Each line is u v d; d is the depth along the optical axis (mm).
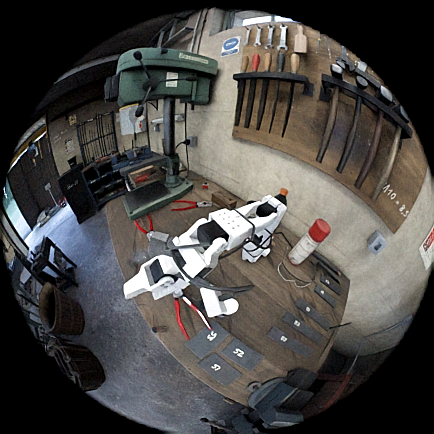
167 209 582
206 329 254
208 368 169
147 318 253
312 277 381
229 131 534
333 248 409
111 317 705
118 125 1422
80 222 1422
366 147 149
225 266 408
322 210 399
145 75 177
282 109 298
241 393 103
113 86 138
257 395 85
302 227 505
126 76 133
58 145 585
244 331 260
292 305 311
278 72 168
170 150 531
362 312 274
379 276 206
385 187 139
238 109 373
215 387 123
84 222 1474
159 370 462
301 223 501
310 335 219
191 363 179
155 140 1184
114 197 2040
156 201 562
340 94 106
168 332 237
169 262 153
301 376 91
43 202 1057
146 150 433
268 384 114
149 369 440
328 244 425
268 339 238
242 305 317
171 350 199
